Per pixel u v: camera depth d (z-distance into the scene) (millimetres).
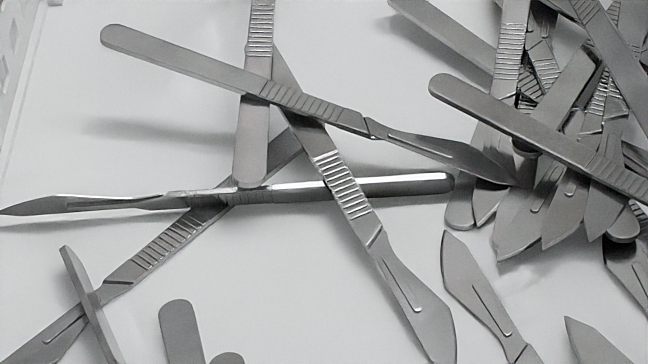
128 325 439
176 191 464
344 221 464
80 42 542
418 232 458
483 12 539
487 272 444
